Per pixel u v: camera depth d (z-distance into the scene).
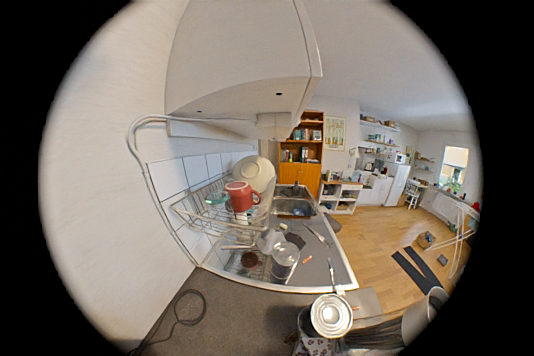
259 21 0.057
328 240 0.362
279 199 0.814
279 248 0.259
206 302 0.149
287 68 0.093
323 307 0.088
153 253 0.136
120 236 0.078
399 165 1.134
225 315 0.125
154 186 0.159
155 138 0.154
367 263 0.651
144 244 0.122
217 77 0.115
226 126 0.367
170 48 0.088
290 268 0.212
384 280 0.373
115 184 0.083
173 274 0.167
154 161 0.156
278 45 0.078
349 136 1.461
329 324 0.055
